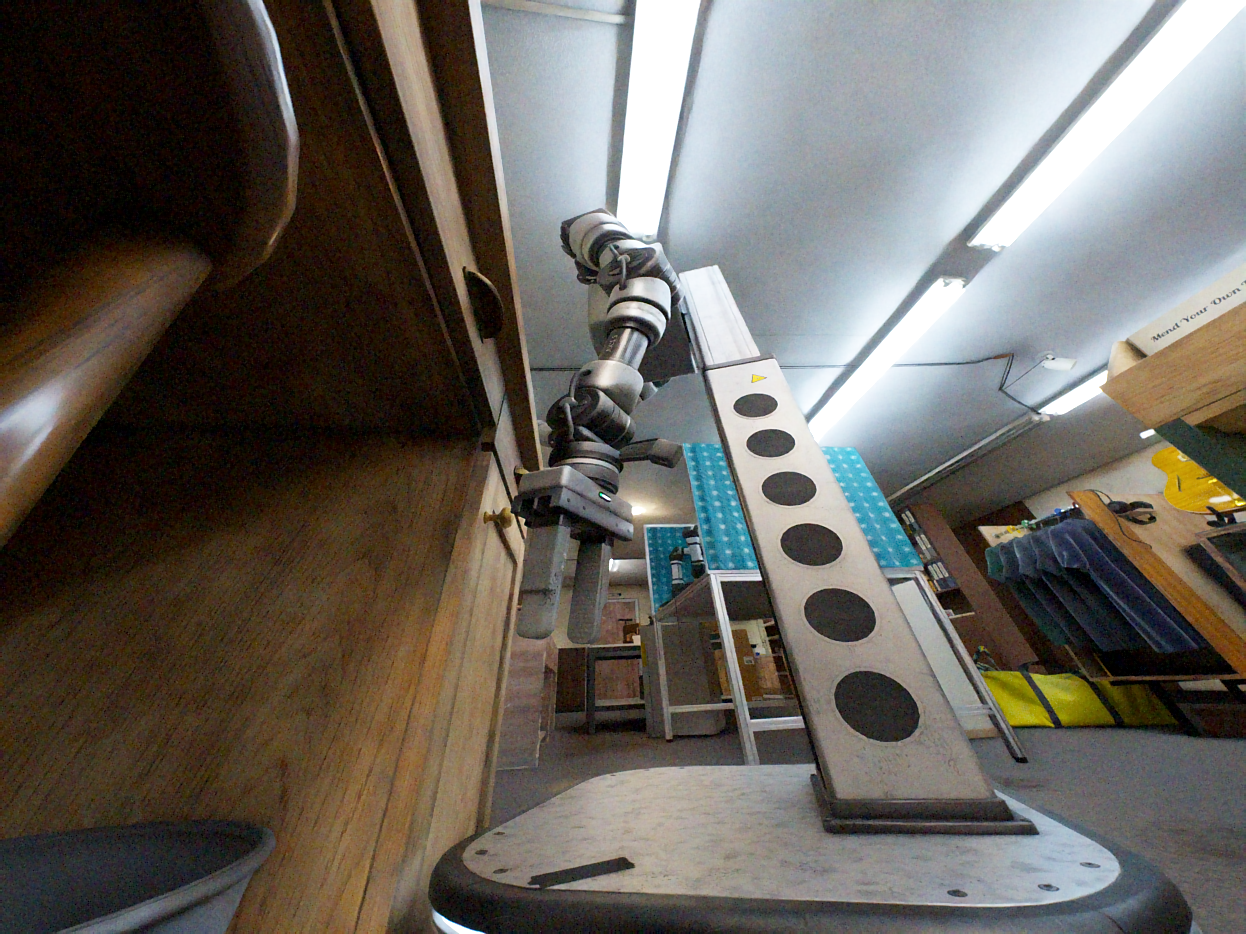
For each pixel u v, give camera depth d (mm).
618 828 328
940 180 1473
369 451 514
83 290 142
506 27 1082
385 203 288
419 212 307
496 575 632
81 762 297
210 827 269
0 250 180
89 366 135
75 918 243
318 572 406
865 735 333
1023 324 2116
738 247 1664
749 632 10432
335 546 426
